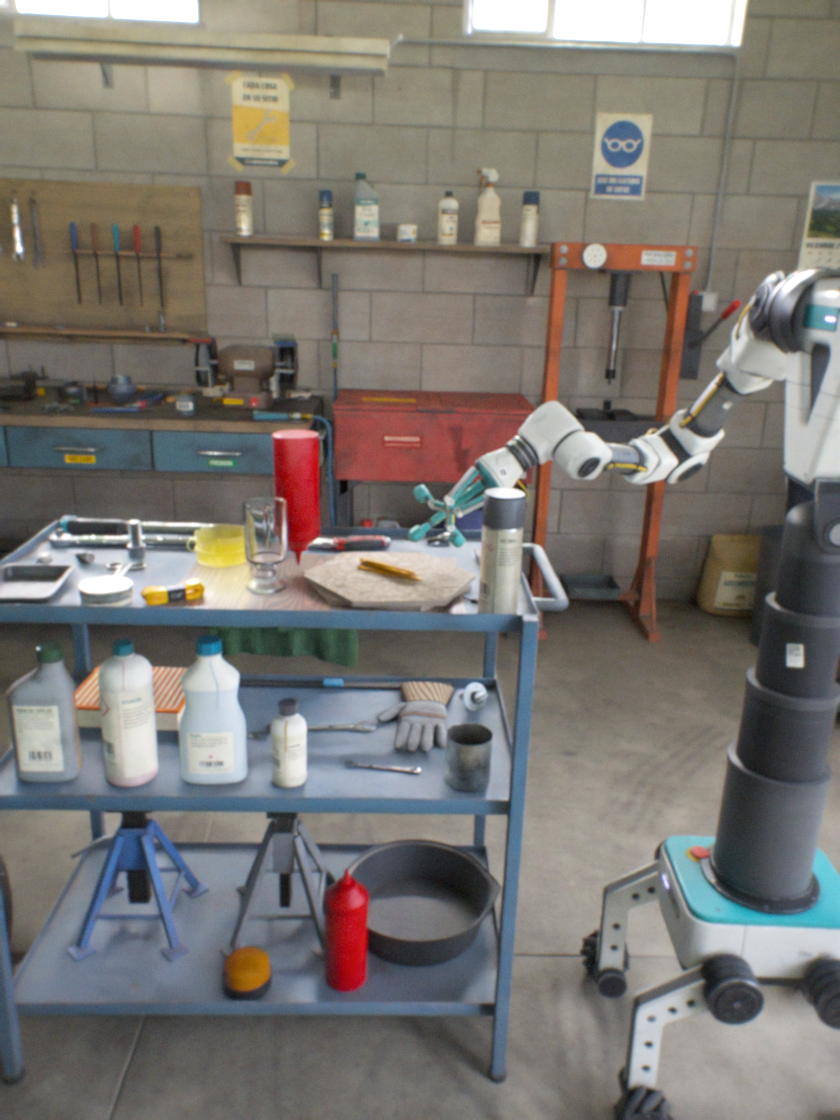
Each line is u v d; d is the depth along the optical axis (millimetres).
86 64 3309
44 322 3569
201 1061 1645
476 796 1510
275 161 3423
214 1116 1542
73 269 3509
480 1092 1601
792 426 1356
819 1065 1684
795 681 1392
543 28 3391
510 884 1491
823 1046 1725
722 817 1533
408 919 1819
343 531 1792
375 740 1676
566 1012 1777
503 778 1566
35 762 1493
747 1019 1435
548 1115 1564
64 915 1808
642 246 3240
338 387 3700
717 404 1624
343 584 1468
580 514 3901
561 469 3835
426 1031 1722
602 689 3146
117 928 1777
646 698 3091
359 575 1513
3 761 1549
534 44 3301
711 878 1548
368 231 3371
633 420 3413
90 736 1659
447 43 3294
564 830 2348
